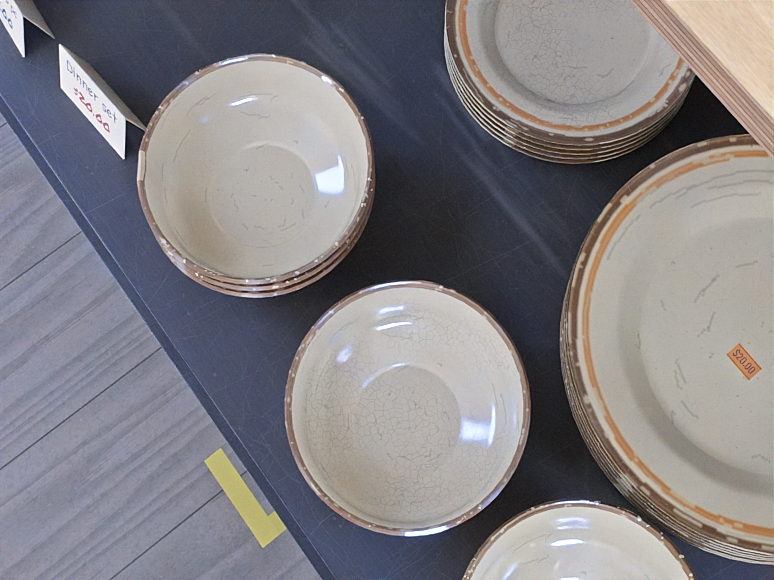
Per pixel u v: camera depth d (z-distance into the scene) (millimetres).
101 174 888
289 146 858
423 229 871
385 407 823
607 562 781
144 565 1411
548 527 774
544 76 871
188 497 1436
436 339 828
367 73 911
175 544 1419
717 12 490
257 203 846
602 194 878
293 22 926
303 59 916
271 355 843
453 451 813
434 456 812
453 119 898
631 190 818
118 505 1434
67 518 1429
